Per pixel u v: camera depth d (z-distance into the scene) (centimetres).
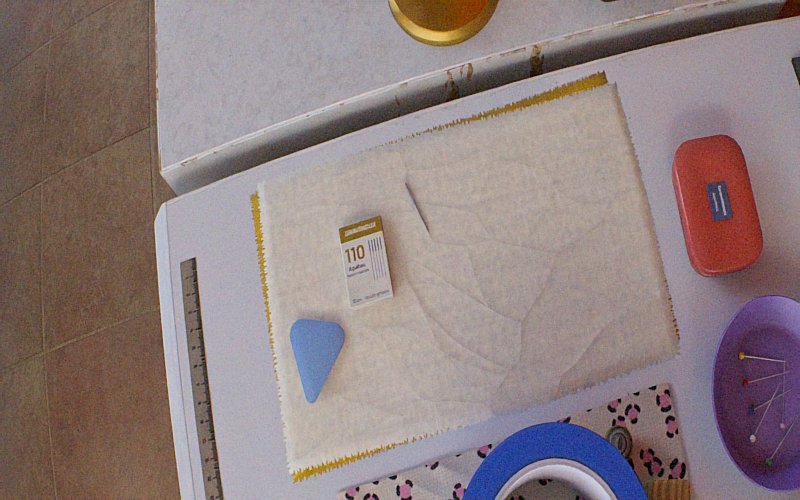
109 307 126.5
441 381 45.2
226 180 48.3
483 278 46.5
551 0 51.0
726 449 41.7
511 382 45.1
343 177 48.0
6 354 124.7
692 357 45.5
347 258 46.3
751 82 49.7
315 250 47.0
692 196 45.8
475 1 49.4
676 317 46.1
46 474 119.7
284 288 46.5
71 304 126.7
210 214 47.8
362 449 44.3
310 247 47.1
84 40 139.5
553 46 50.9
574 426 37.3
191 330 46.1
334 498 43.9
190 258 47.1
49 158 133.6
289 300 46.3
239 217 47.7
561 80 49.6
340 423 44.7
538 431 37.3
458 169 48.1
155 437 121.5
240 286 46.7
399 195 47.7
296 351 45.2
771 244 47.1
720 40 50.4
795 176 48.1
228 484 44.0
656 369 45.4
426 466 44.1
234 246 47.3
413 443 44.6
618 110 49.0
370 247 46.5
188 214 47.8
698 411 44.8
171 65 50.4
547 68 53.3
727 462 44.1
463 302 46.2
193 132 49.1
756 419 43.5
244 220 47.7
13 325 125.9
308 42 50.4
